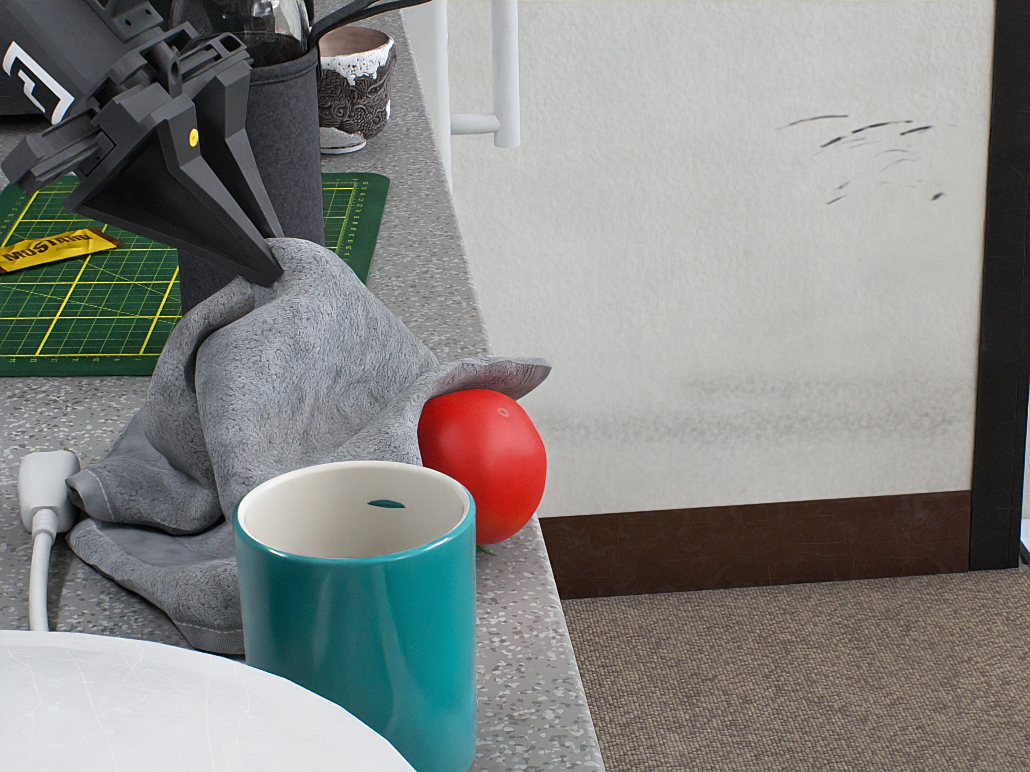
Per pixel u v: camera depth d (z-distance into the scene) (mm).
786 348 2881
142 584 987
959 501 2972
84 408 1188
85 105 998
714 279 2841
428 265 1356
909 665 2802
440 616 841
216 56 1083
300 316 1009
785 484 2945
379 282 1334
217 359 1004
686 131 2773
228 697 530
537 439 1018
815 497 2955
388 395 1076
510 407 1019
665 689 2766
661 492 2932
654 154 2779
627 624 2904
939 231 2847
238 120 1038
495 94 2180
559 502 2924
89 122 1000
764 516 2953
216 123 1030
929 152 2811
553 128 2756
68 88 1002
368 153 1539
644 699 2747
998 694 2740
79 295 1317
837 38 2751
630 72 2742
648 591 2971
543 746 899
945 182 2826
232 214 1013
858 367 2899
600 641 2869
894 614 2912
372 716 843
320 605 827
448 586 840
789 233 2829
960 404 2929
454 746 865
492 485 1000
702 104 2763
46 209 1445
